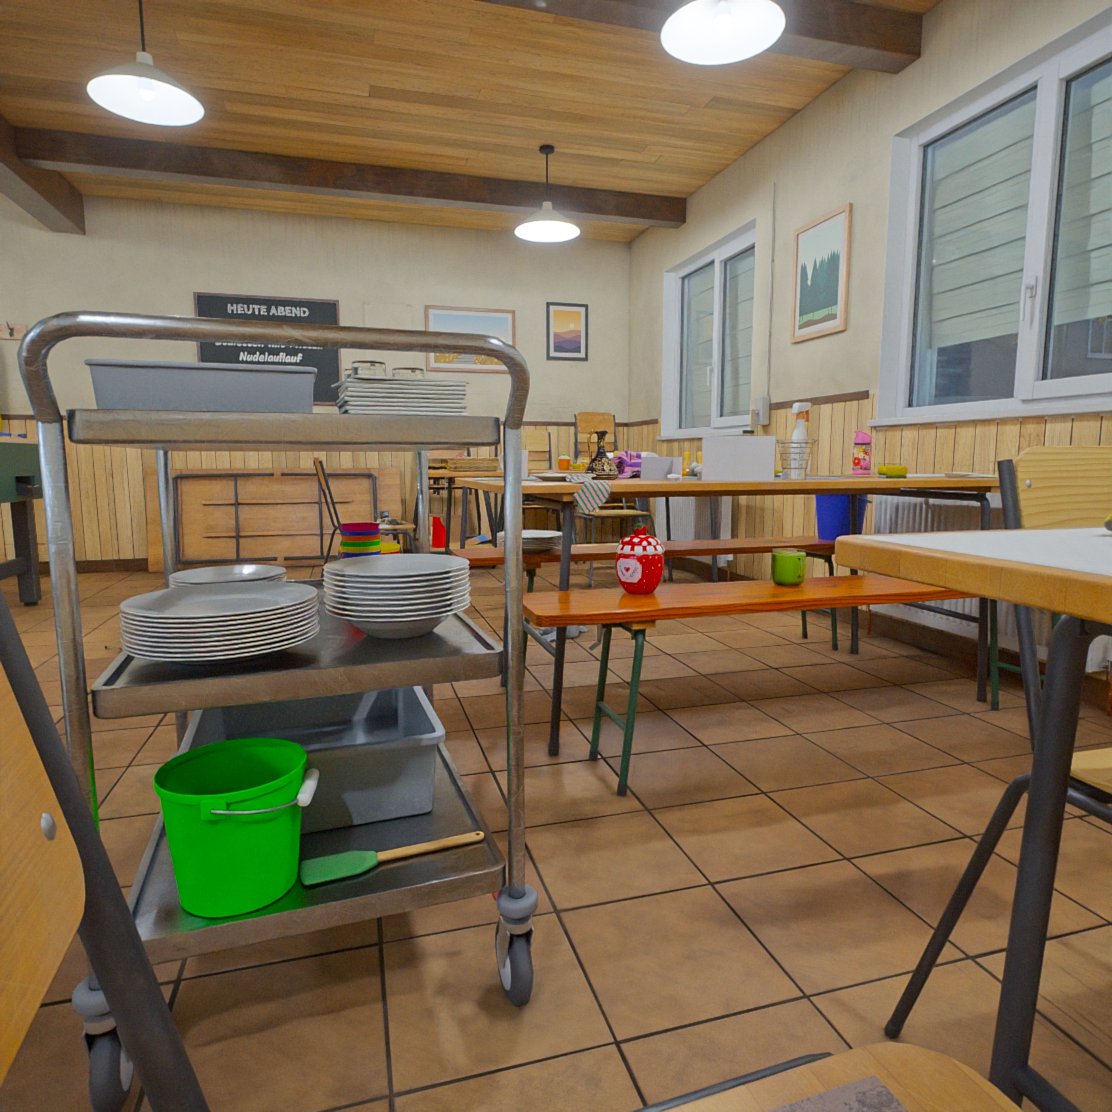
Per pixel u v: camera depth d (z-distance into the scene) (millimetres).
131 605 970
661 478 2187
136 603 987
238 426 841
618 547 1847
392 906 976
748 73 3405
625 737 1729
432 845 1084
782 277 3980
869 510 3383
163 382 874
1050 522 913
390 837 1124
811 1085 405
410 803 1185
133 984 270
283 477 5496
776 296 4042
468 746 2043
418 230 5579
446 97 3624
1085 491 932
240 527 5395
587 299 6016
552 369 6006
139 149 4103
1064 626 588
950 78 2846
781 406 4026
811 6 2823
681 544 2939
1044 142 2556
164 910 943
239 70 3371
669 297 5477
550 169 4525
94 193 4917
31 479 3820
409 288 5613
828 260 3577
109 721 2249
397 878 1014
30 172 4116
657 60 3292
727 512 4543
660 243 5477
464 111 3770
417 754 1173
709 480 2103
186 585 1201
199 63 3311
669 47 2376
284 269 5352
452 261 5678
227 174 4240
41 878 224
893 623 3253
